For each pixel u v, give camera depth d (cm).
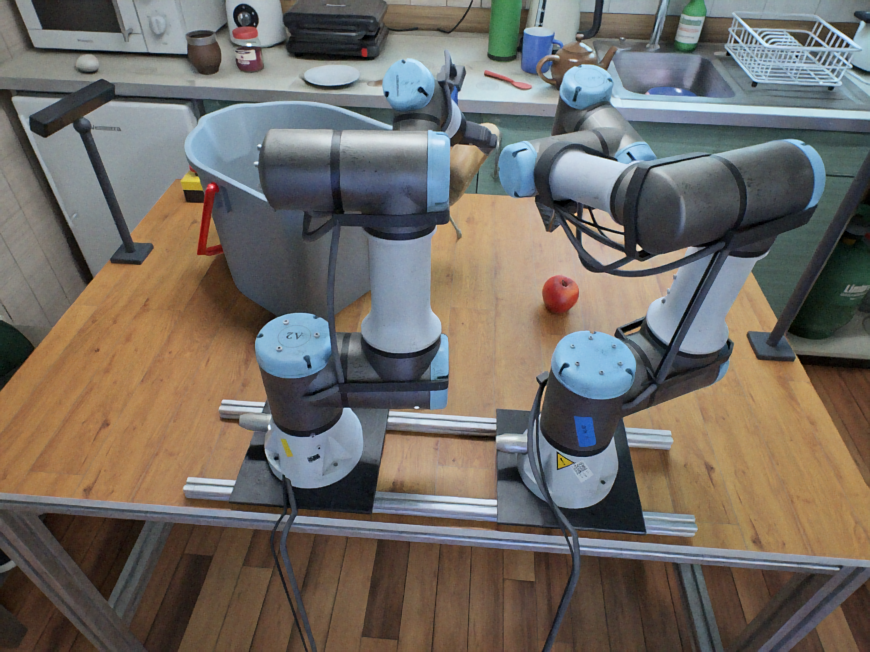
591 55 143.7
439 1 182.5
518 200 135.1
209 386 91.6
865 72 164.4
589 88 72.2
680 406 90.1
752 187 50.1
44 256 182.5
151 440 83.9
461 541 78.6
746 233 51.5
